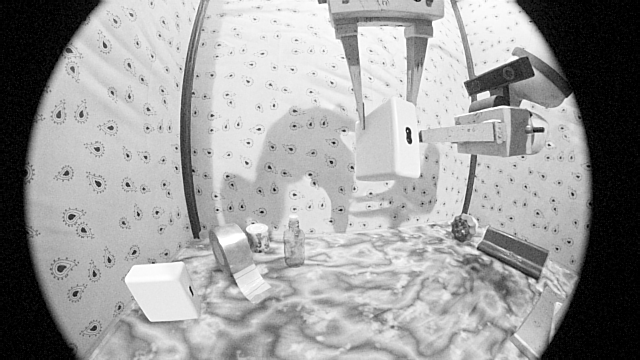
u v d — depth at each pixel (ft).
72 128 0.215
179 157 1.024
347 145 1.233
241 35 0.906
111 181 0.445
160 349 0.319
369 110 1.181
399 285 0.757
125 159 0.524
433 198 1.457
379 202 1.382
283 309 0.647
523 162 0.781
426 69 1.118
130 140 0.542
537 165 0.636
